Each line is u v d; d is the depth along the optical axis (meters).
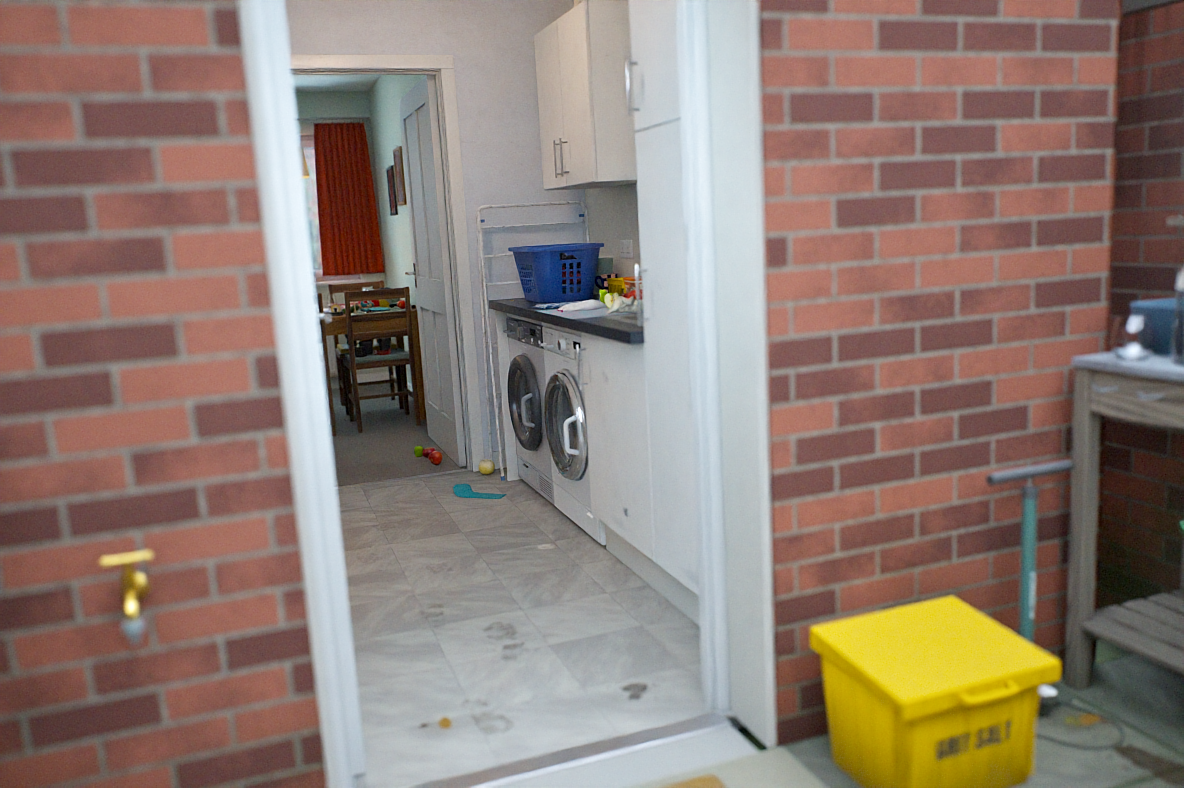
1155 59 2.528
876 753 2.000
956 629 2.132
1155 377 2.114
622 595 3.241
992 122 2.204
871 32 2.063
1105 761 2.128
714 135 2.174
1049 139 2.267
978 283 2.258
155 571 1.728
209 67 1.637
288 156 1.984
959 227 2.216
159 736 1.772
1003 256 2.272
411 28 4.601
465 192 4.804
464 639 2.964
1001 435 2.350
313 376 2.066
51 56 1.556
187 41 1.620
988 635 2.103
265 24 1.864
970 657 2.017
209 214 1.671
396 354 6.298
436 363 5.408
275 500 1.781
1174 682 2.453
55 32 1.553
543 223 4.790
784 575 2.193
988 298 2.275
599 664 2.743
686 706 2.478
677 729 2.359
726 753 2.250
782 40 1.994
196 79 1.633
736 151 2.088
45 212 1.586
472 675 2.720
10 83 1.543
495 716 2.483
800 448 2.157
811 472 2.177
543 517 4.164
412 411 6.845
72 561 1.678
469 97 4.742
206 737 1.802
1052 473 2.291
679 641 2.862
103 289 1.632
